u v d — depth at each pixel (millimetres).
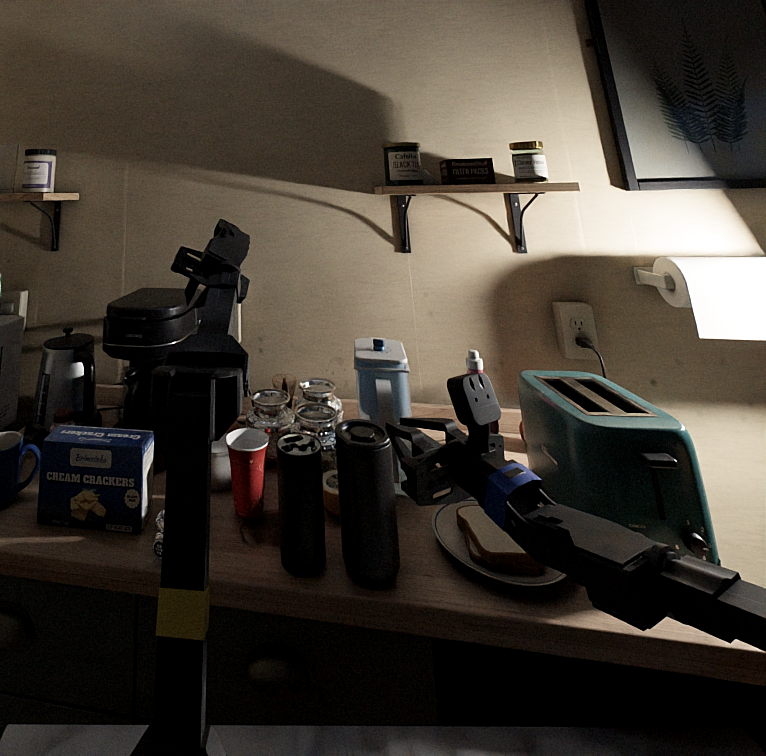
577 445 729
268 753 531
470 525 723
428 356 1163
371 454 681
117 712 675
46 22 1599
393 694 622
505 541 689
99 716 678
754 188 1115
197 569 415
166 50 1490
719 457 1017
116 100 1483
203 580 412
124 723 670
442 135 1275
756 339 948
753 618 326
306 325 1232
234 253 754
